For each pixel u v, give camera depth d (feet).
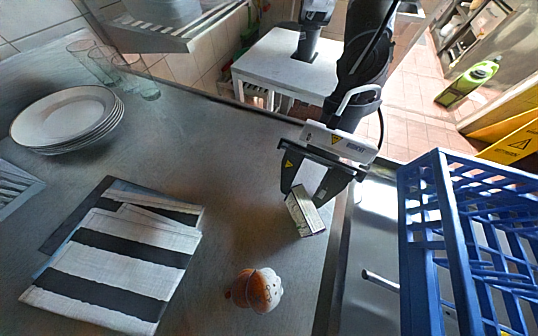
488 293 0.807
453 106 5.921
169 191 1.105
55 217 1.003
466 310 0.570
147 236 0.914
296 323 0.775
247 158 1.256
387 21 0.519
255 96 3.505
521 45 5.351
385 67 0.587
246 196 1.097
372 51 0.588
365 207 1.463
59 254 0.868
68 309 0.720
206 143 1.324
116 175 1.159
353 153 0.593
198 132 1.383
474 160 0.894
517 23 5.040
